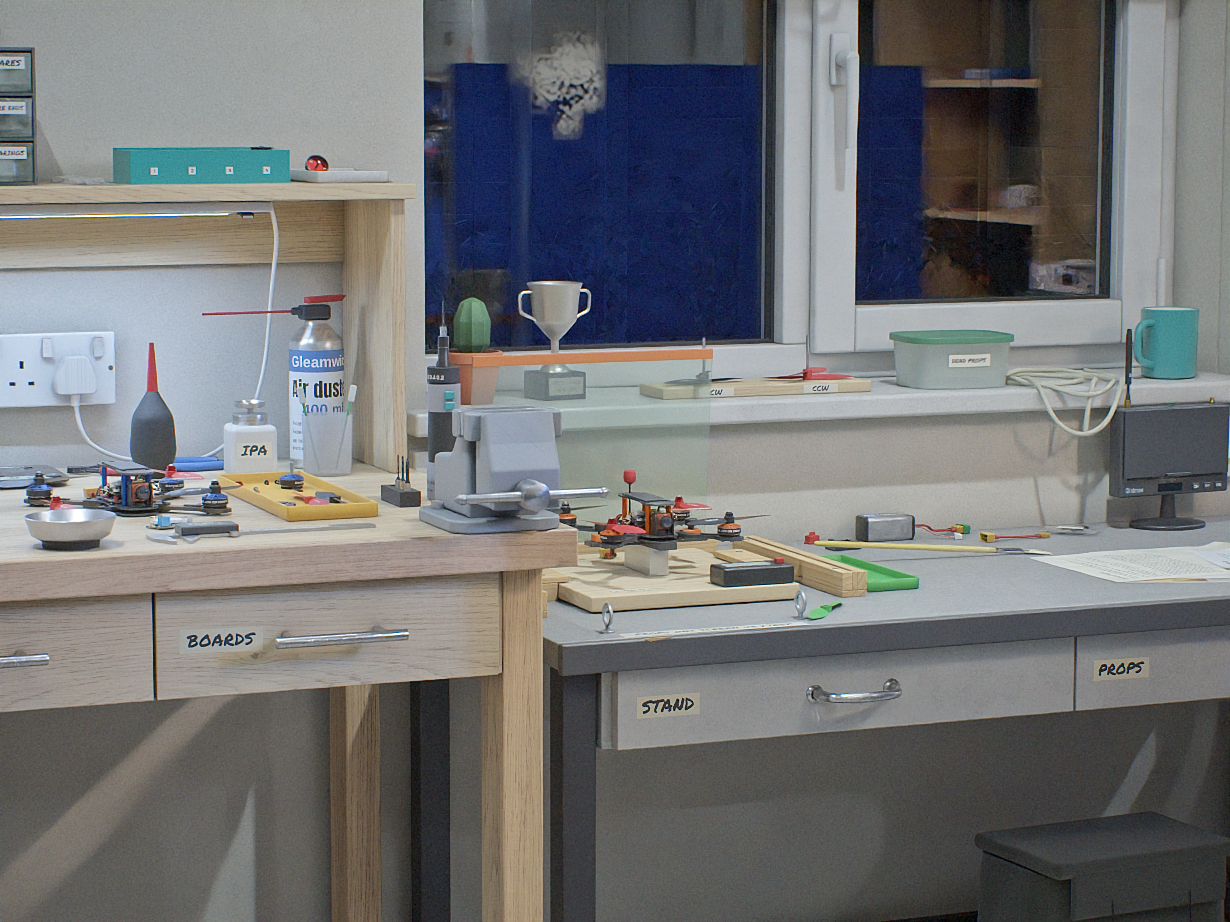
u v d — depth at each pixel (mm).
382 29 3691
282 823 3758
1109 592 3569
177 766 3698
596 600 3412
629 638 3261
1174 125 4336
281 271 3677
